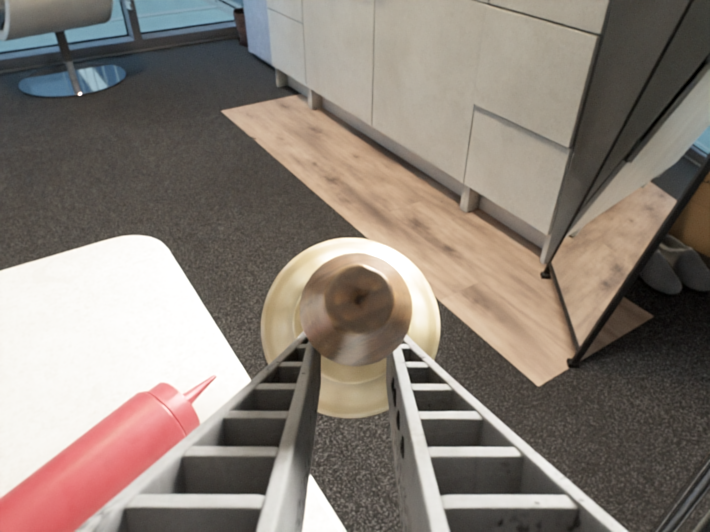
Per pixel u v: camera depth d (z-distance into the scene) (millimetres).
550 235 1739
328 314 96
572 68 1444
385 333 104
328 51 2484
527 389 1396
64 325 504
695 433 1294
